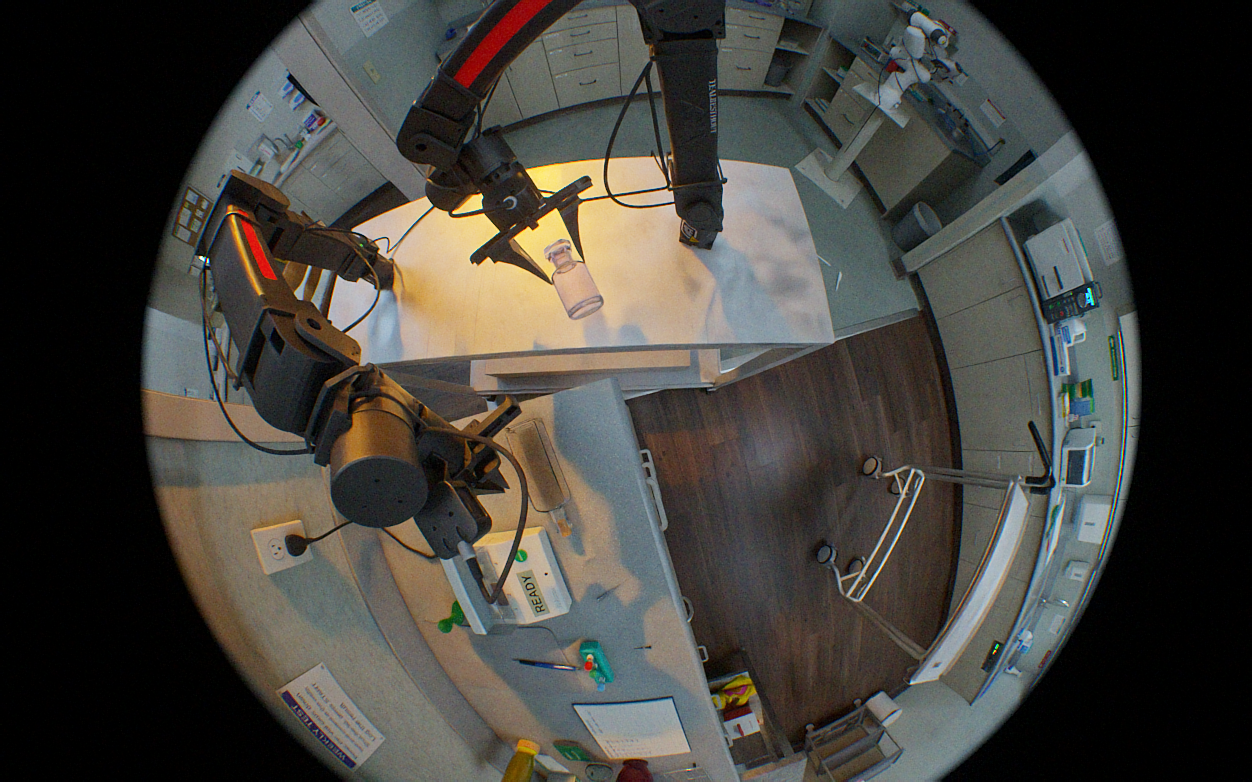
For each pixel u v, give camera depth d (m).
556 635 0.401
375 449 0.112
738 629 1.195
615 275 0.437
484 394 1.150
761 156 1.542
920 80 0.469
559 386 1.137
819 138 1.591
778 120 1.607
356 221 1.541
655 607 0.410
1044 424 0.513
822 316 0.428
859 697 1.026
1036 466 0.546
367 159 1.150
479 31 0.088
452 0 0.502
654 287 0.434
